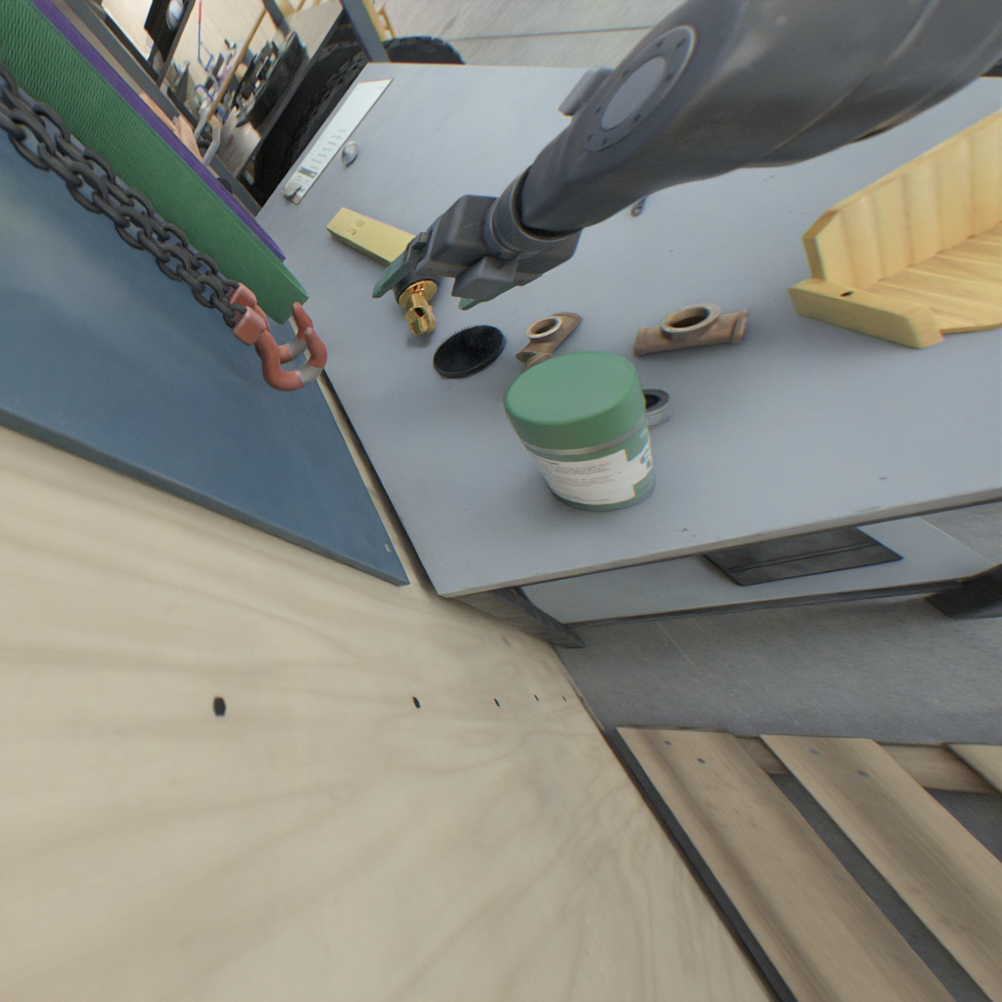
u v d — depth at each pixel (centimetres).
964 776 44.2
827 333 25.9
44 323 19.6
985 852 41.5
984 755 43.0
